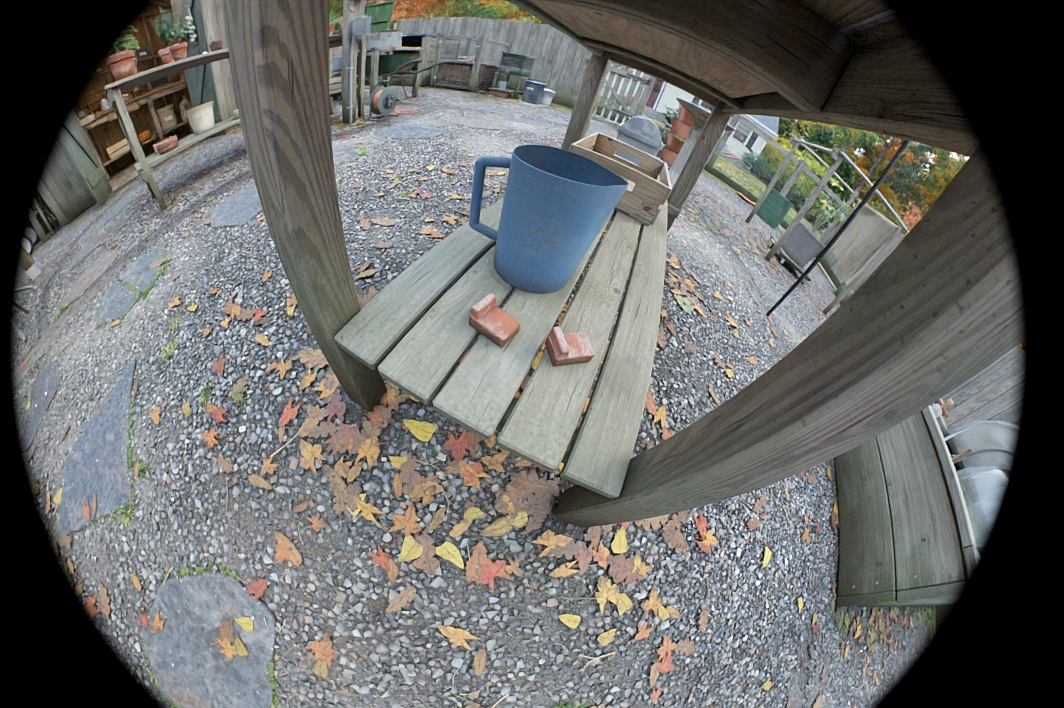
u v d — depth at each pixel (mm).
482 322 367
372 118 1742
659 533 504
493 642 330
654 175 887
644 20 185
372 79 1944
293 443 451
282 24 69
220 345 504
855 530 449
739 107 414
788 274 1822
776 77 146
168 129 1328
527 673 298
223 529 297
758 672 260
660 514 284
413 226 907
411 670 264
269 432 445
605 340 422
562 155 377
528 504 498
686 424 682
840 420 94
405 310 377
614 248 584
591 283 492
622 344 425
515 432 315
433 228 910
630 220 698
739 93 328
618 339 429
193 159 1158
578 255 407
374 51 1677
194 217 735
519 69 3026
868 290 83
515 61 2942
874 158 9356
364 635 284
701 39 165
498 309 384
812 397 111
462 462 520
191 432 366
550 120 2577
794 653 274
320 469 446
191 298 536
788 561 463
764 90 226
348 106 1526
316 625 268
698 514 538
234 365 489
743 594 408
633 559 458
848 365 89
